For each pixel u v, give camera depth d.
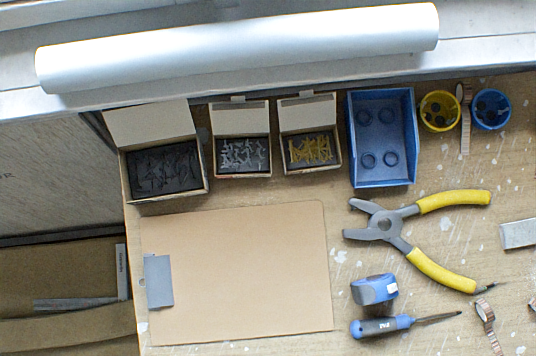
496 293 0.954
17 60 0.790
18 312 1.625
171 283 0.952
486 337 0.951
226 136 0.935
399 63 0.785
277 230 0.957
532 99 0.965
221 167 0.944
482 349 0.950
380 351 0.952
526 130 0.963
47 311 1.622
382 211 0.941
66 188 1.242
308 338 0.953
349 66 0.786
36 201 1.321
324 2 0.789
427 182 0.961
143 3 0.744
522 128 0.963
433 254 0.957
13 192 1.222
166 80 0.787
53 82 0.731
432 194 0.960
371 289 0.888
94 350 1.622
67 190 1.259
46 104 0.787
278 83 0.786
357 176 0.958
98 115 1.018
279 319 0.952
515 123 0.964
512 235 0.945
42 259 1.632
